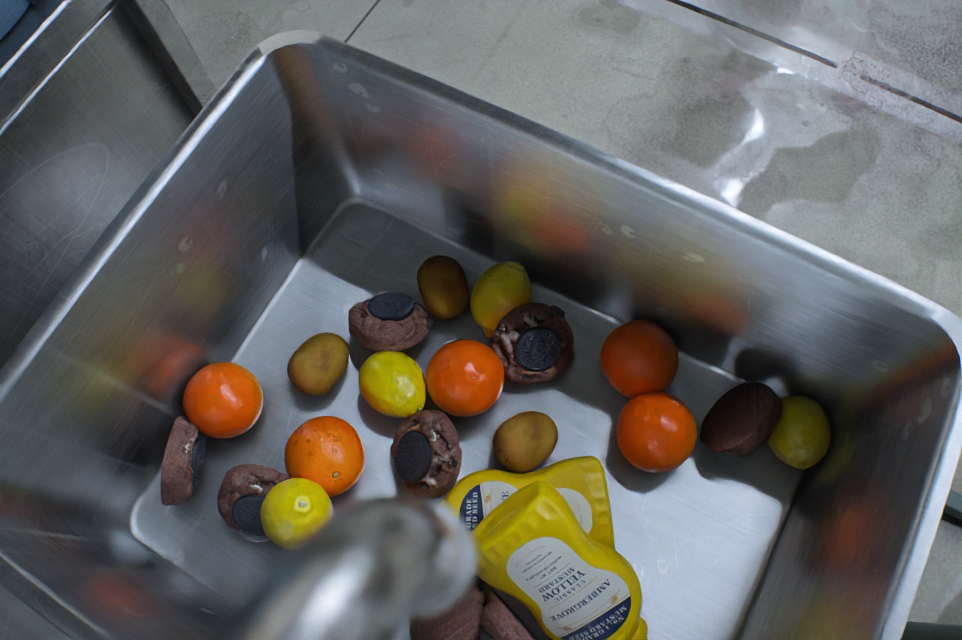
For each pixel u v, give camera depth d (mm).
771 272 527
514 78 1615
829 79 1593
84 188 717
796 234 1449
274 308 772
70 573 478
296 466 640
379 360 684
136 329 581
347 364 725
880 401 573
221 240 638
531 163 567
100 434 597
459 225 749
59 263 730
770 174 1503
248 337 759
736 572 657
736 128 1549
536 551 568
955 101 1564
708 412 712
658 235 564
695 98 1581
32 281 706
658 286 640
